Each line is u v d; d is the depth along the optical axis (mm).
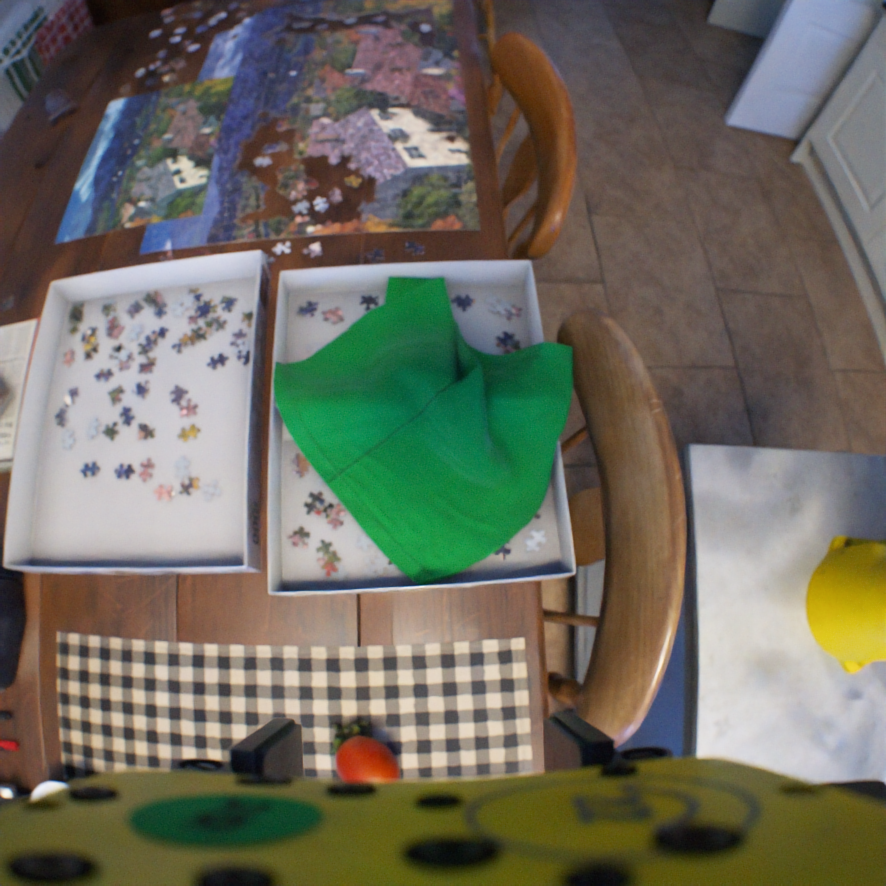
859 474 650
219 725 481
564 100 669
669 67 2044
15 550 487
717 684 553
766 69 1614
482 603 544
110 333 611
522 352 605
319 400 550
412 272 628
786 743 529
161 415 583
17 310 620
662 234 1678
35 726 454
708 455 643
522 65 751
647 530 491
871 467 655
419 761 486
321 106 764
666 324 1560
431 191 711
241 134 737
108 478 554
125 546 531
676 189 1759
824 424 1493
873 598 484
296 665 509
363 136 743
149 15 880
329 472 564
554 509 578
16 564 485
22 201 686
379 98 776
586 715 487
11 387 544
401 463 576
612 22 2148
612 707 454
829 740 530
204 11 877
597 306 1562
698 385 1501
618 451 551
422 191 711
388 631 528
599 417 584
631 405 527
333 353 615
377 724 496
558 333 635
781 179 1849
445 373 541
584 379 603
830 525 623
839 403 1523
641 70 2009
